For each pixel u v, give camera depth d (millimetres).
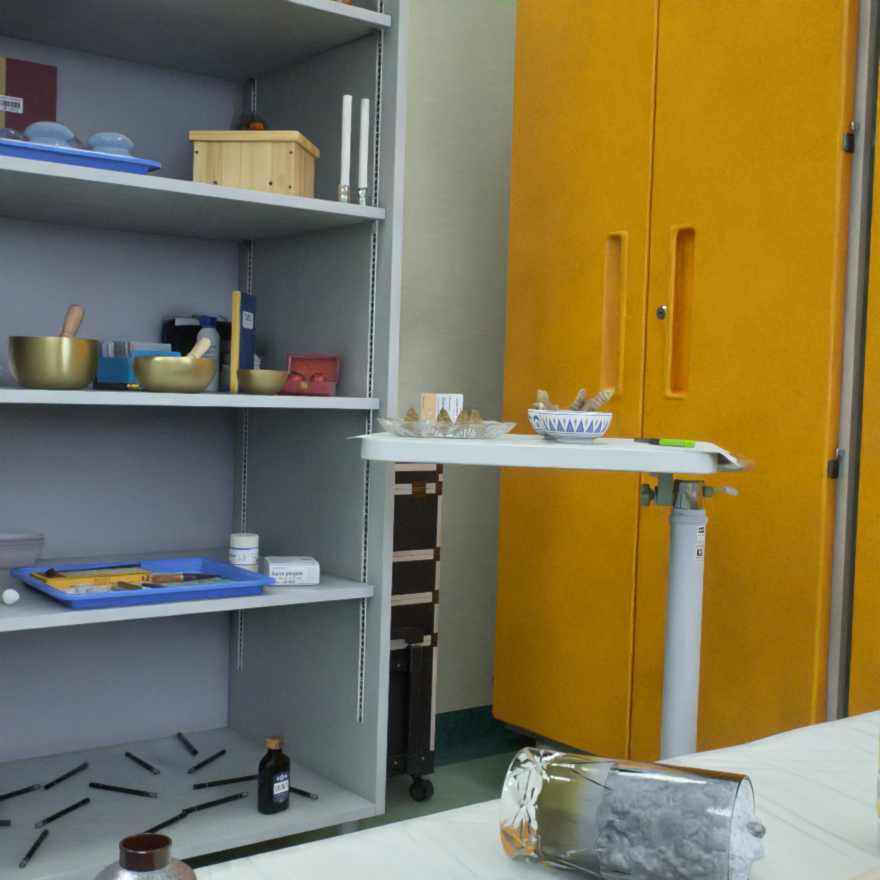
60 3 2220
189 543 2758
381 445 1862
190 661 2776
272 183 2331
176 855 2097
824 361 2155
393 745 2793
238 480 2794
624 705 2549
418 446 1852
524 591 2803
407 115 3080
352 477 2410
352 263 2408
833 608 2185
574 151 2667
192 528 2760
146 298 2663
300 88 2568
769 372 2251
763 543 2262
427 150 3124
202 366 2120
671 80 2441
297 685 2583
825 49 2153
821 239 2160
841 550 2172
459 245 3203
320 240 2505
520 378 2813
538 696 2765
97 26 2358
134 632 2690
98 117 2576
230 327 2714
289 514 2608
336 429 2457
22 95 2373
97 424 2612
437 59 3127
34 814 2235
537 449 1825
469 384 3249
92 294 2590
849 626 2203
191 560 2434
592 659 2625
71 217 2435
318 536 2513
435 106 3131
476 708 3327
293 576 2313
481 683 3333
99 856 2049
